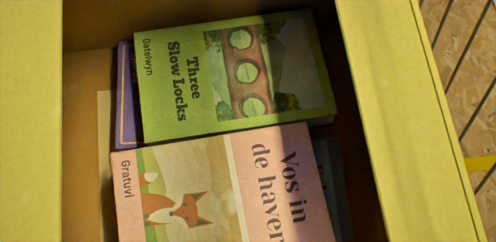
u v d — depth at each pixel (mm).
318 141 808
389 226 545
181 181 754
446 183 561
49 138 584
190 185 751
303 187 749
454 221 546
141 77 815
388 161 571
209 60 825
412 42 625
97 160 832
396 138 581
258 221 732
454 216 548
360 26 634
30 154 577
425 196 556
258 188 749
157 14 855
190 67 821
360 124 851
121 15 848
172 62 825
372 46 624
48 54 623
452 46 2043
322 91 804
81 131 850
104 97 872
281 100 799
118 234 788
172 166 762
